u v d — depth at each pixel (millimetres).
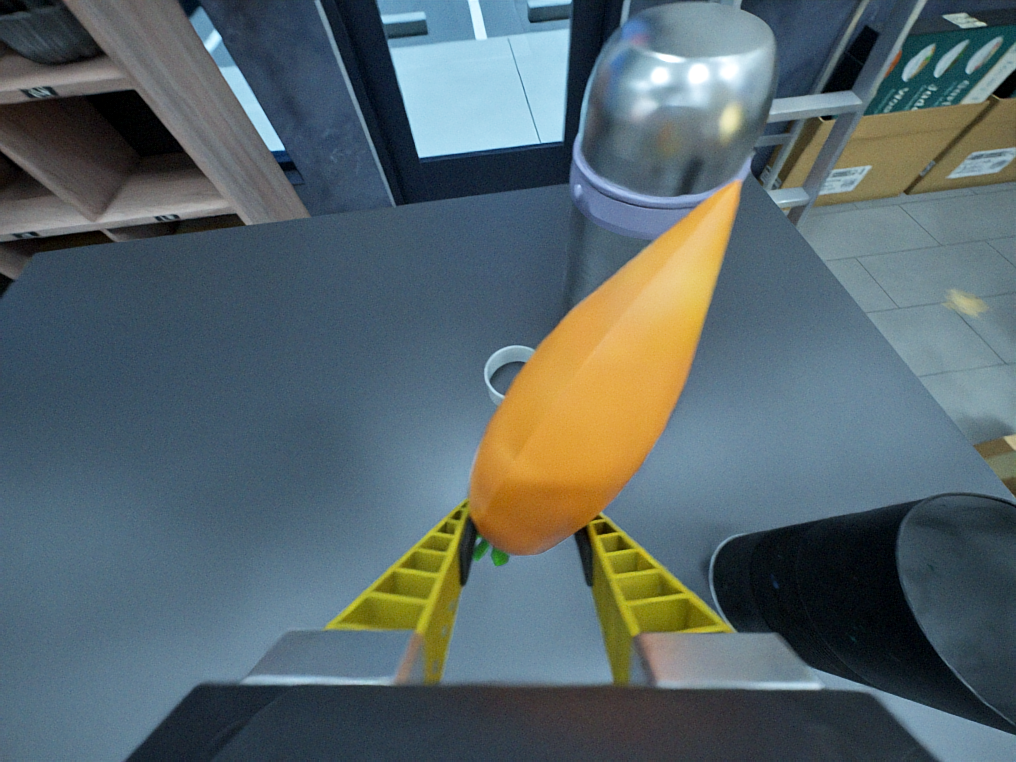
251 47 1120
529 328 489
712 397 427
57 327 530
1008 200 1701
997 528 189
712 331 473
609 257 255
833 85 1362
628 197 211
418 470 399
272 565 358
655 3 1154
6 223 1152
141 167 1283
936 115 1415
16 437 442
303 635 62
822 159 1266
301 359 481
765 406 418
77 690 316
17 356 506
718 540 351
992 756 271
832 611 198
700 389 432
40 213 1171
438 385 452
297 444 421
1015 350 1306
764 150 1638
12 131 958
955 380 1259
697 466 387
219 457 417
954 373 1272
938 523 210
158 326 522
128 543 375
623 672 71
